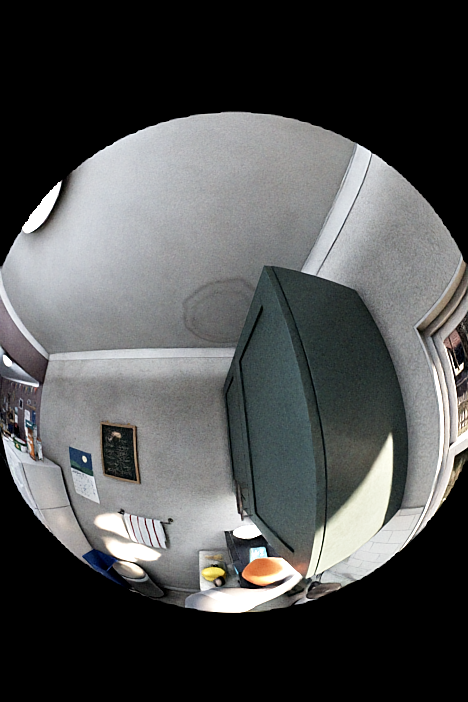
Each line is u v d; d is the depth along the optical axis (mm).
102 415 880
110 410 913
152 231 416
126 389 1005
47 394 766
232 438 864
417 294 183
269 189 311
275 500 291
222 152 159
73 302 565
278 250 560
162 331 968
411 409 222
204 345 1166
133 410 955
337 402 224
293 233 480
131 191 225
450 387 118
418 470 125
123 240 405
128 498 658
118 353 1079
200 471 867
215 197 340
